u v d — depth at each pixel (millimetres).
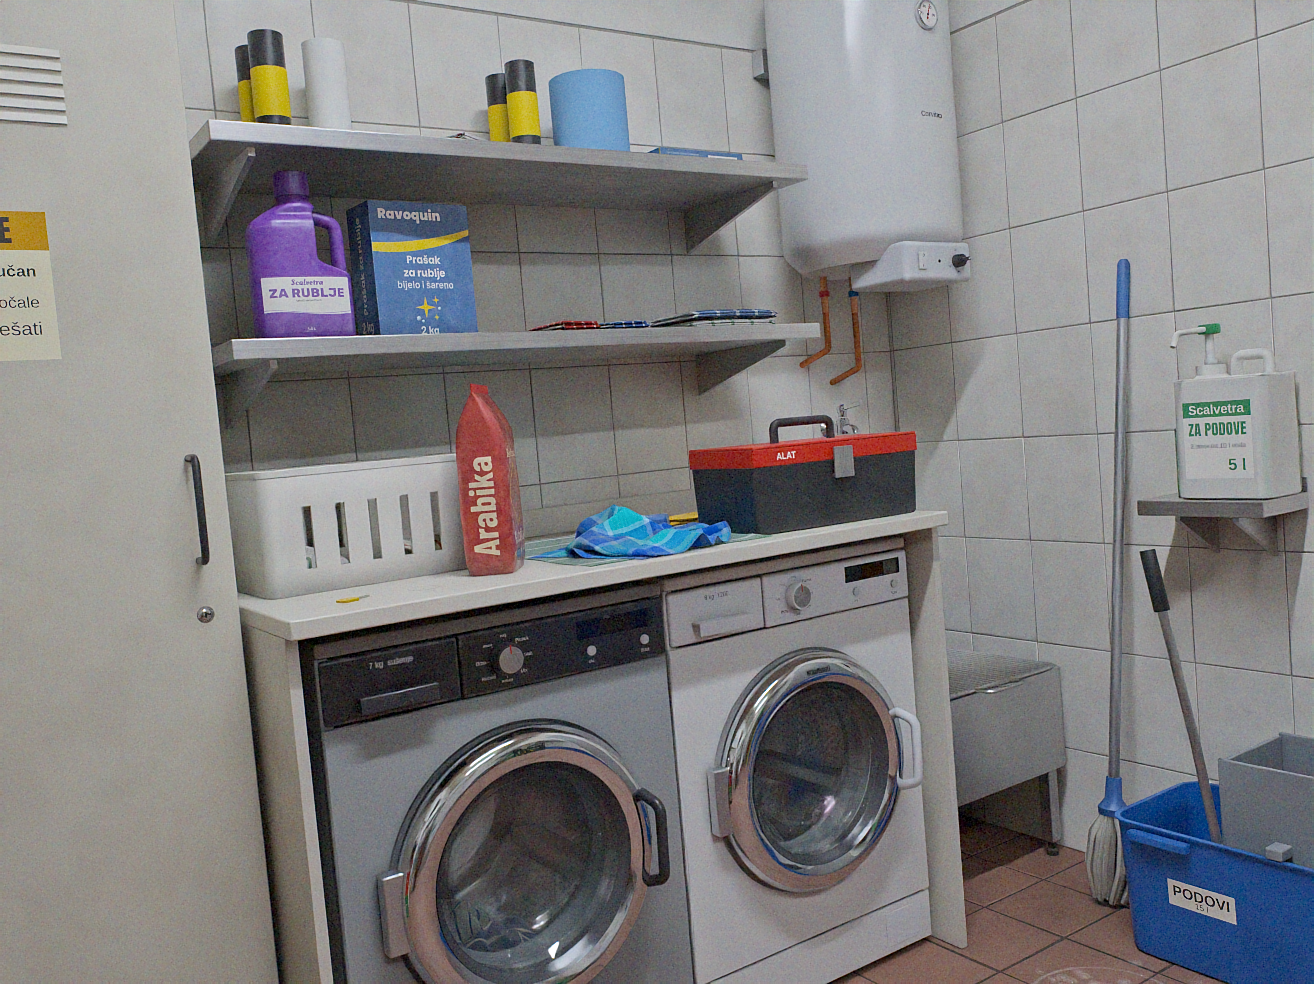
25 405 1521
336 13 2221
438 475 1912
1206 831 2373
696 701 2000
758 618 2075
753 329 2344
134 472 1597
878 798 2205
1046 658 2759
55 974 1541
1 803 1505
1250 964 2038
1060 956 2241
